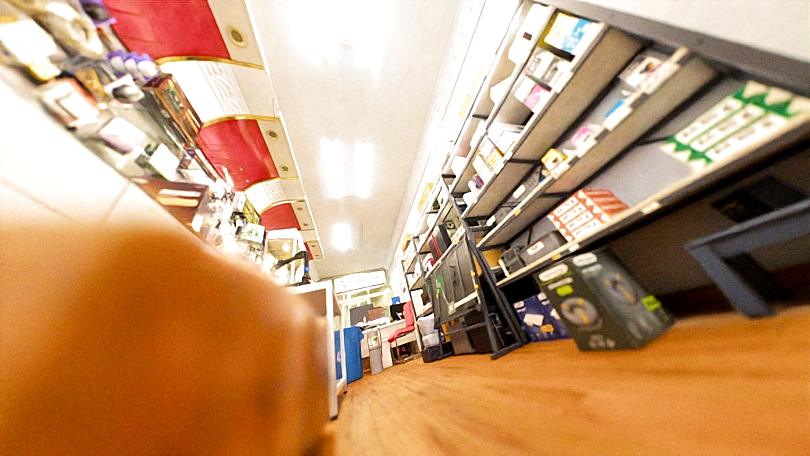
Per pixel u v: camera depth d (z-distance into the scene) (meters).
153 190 0.861
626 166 1.046
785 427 0.255
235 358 0.130
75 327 0.072
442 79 2.477
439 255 2.405
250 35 1.364
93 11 0.827
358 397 1.515
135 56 1.014
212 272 0.121
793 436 0.242
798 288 0.668
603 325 0.712
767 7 0.680
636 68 0.737
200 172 1.551
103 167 0.566
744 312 0.579
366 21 1.878
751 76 0.689
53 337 0.068
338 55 2.023
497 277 1.958
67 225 0.087
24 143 0.427
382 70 2.242
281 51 1.878
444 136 2.125
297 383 0.207
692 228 0.866
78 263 0.081
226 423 0.113
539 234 1.546
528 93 1.158
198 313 0.107
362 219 4.517
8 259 0.076
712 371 0.409
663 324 0.720
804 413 0.264
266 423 0.151
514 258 1.367
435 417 0.662
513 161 1.341
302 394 0.214
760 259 0.730
